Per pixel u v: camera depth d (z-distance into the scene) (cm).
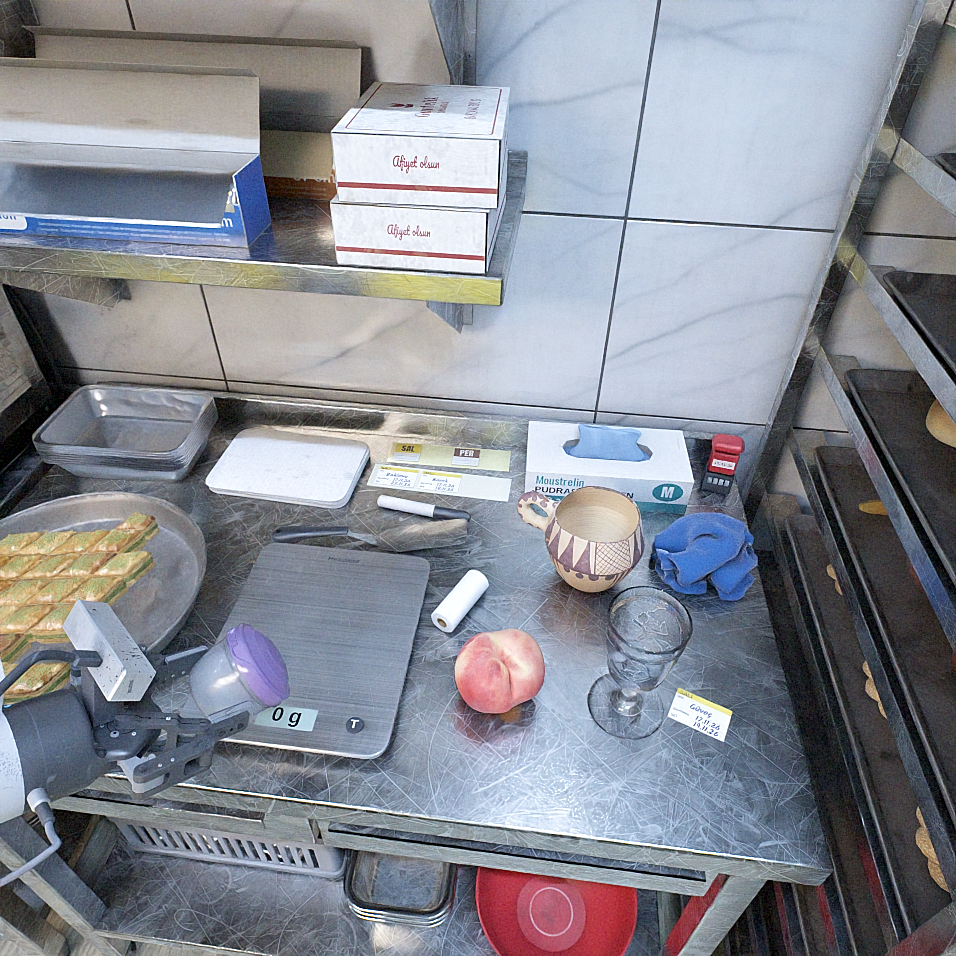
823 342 95.7
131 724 51.9
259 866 121.3
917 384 87.0
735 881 72.3
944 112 76.6
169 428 105.1
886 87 73.6
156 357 110.8
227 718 55.9
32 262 68.3
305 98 78.8
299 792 67.1
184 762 51.1
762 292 92.2
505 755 70.4
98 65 66.6
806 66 75.3
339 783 67.8
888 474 74.7
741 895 74.4
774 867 63.4
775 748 71.5
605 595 86.6
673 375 101.8
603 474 95.3
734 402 103.6
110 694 46.5
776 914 99.1
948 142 78.4
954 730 65.7
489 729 72.5
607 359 101.4
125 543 87.9
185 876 121.4
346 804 66.4
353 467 102.4
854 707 81.7
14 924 112.9
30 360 103.7
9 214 65.4
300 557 87.3
